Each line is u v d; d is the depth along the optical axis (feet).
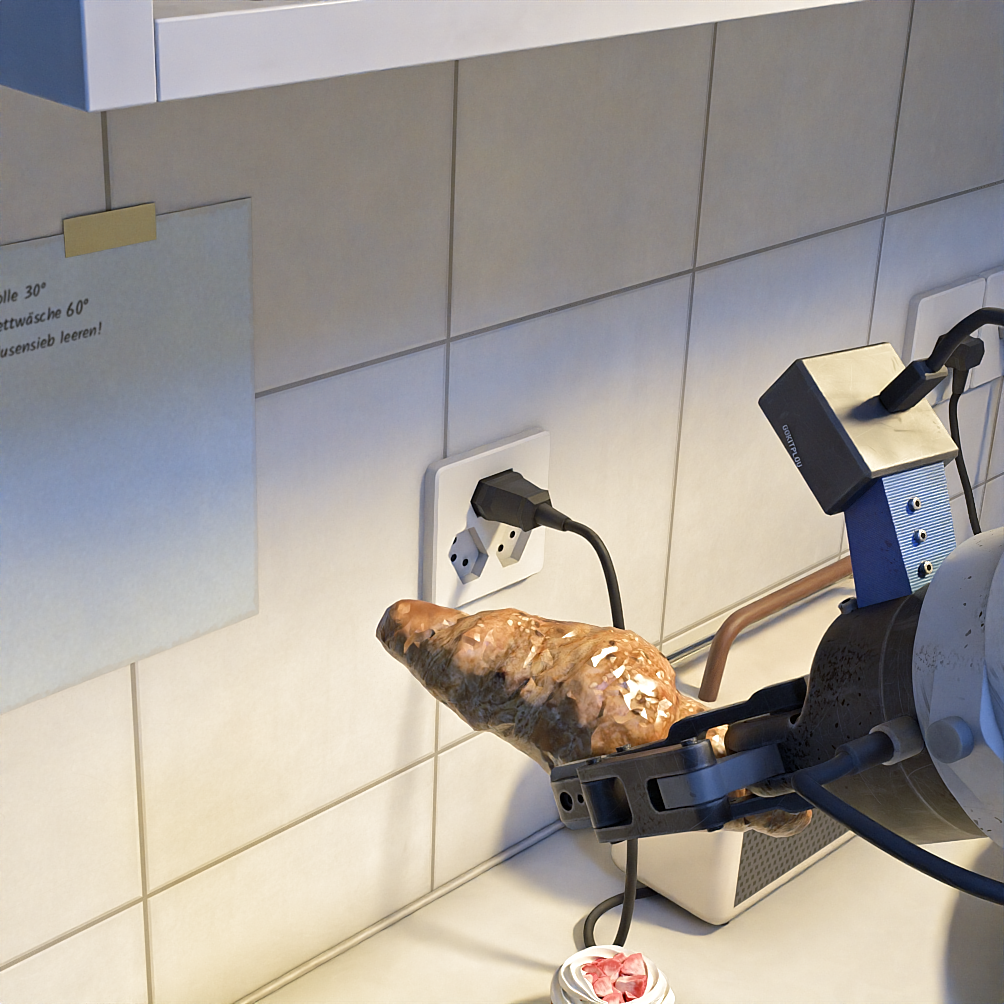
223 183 2.568
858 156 3.725
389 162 2.786
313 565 2.955
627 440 3.468
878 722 1.620
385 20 1.395
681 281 3.427
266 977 3.212
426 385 3.010
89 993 2.904
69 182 2.385
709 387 3.609
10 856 2.690
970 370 4.325
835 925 3.460
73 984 2.872
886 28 3.647
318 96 2.642
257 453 2.785
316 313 2.779
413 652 2.065
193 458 2.692
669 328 3.448
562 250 3.148
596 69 3.059
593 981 3.046
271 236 2.664
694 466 3.662
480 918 3.436
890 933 3.445
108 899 2.866
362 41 1.386
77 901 2.819
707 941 3.400
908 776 1.610
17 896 2.726
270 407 2.773
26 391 2.440
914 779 1.607
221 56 1.295
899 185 3.877
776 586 4.055
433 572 3.140
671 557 3.710
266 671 2.957
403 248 2.868
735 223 3.491
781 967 3.339
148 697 2.787
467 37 1.464
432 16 1.429
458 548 3.198
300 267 2.724
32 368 2.435
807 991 3.279
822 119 3.589
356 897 3.323
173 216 2.521
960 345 4.133
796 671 3.456
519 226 3.048
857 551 1.709
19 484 2.481
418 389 2.999
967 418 4.459
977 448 4.552
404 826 3.358
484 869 3.562
